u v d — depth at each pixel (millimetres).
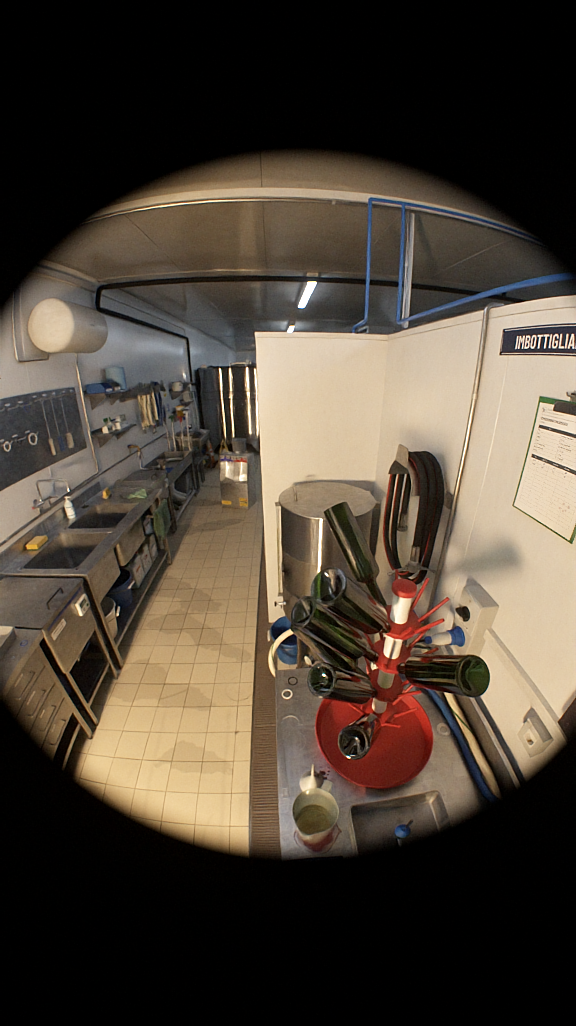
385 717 905
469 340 1043
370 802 725
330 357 1851
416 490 1231
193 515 4608
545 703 708
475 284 3007
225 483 4709
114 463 3428
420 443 1484
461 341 1092
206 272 2875
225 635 2516
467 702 1015
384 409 1958
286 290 3709
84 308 2155
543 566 767
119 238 1863
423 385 1422
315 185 1383
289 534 1780
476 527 1069
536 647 778
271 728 1816
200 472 5849
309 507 1711
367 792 823
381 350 1855
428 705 1088
